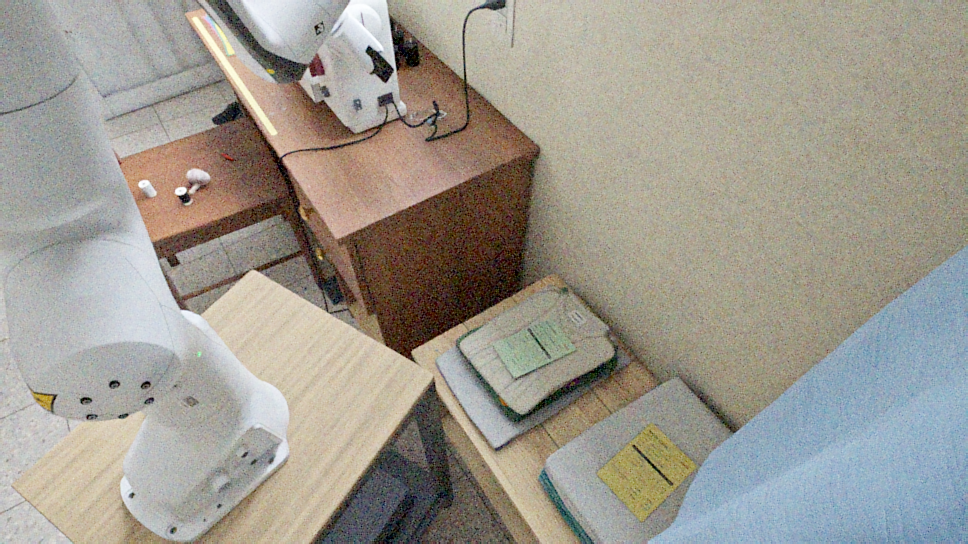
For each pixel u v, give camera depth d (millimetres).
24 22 278
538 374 1033
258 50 591
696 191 785
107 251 416
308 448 702
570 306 1154
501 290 1459
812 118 589
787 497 308
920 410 221
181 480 600
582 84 890
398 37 1246
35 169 313
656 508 861
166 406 527
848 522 251
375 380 762
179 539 627
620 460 905
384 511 1144
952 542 196
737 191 722
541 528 941
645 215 910
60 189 331
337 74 976
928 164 515
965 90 465
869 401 329
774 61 595
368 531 1120
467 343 1092
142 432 615
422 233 1081
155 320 403
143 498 613
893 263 587
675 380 998
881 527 229
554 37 894
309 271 1847
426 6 1221
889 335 327
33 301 375
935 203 525
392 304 1201
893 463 222
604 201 992
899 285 593
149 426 607
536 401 1000
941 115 488
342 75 982
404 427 759
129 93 2313
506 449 1026
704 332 921
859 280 631
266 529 642
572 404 1082
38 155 310
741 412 936
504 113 1150
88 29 2089
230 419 610
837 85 551
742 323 832
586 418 1065
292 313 829
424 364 1134
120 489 669
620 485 880
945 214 522
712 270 834
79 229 415
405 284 1175
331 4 626
